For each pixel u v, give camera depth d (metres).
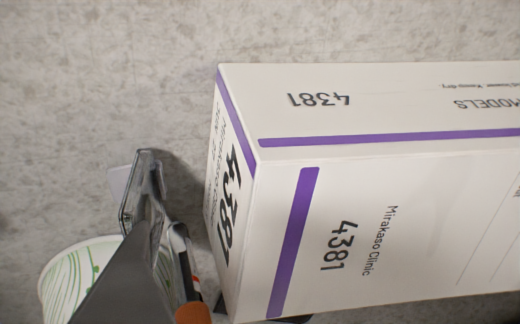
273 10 0.254
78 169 0.283
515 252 0.286
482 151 0.233
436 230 0.258
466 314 0.481
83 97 0.258
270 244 0.235
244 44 0.261
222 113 0.258
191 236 0.335
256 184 0.212
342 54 0.279
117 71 0.254
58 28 0.235
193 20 0.247
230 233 0.254
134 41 0.246
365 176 0.223
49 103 0.255
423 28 0.282
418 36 0.284
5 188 0.279
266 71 0.263
